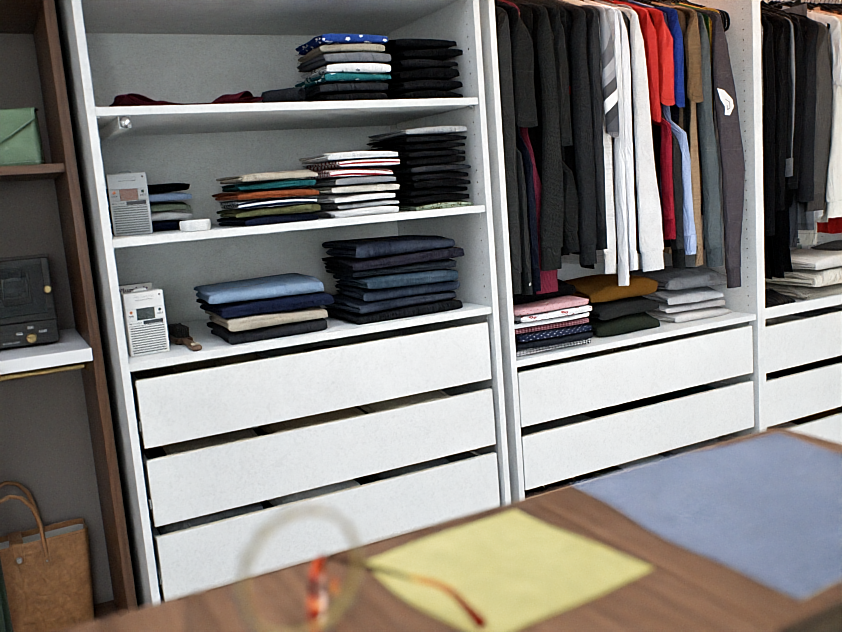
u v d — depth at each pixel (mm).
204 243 2474
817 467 844
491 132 2266
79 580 2246
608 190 2484
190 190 2441
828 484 798
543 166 2336
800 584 615
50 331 2043
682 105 2551
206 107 1894
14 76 2189
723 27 2683
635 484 836
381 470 2197
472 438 2318
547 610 606
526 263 2348
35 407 2290
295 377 2062
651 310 2848
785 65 2748
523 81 2283
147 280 2410
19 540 2193
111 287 1832
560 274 3082
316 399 2093
